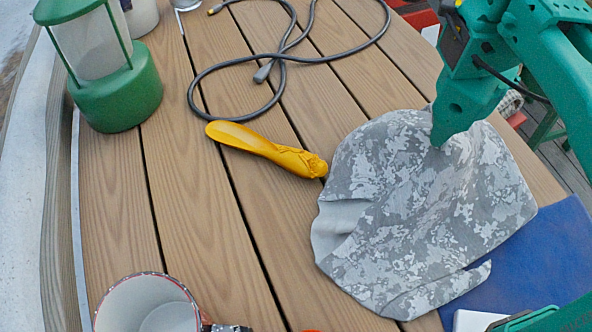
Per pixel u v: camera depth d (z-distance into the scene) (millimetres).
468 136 319
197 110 456
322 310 318
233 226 369
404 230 332
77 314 294
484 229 343
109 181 401
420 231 343
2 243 277
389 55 539
